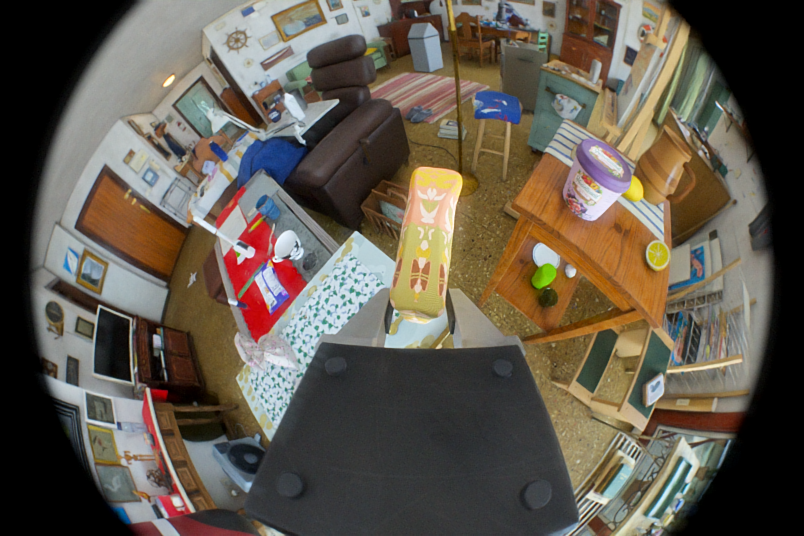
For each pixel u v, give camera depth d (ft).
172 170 6.058
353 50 2.604
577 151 0.751
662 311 0.598
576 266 1.111
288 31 5.578
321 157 2.877
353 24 7.418
